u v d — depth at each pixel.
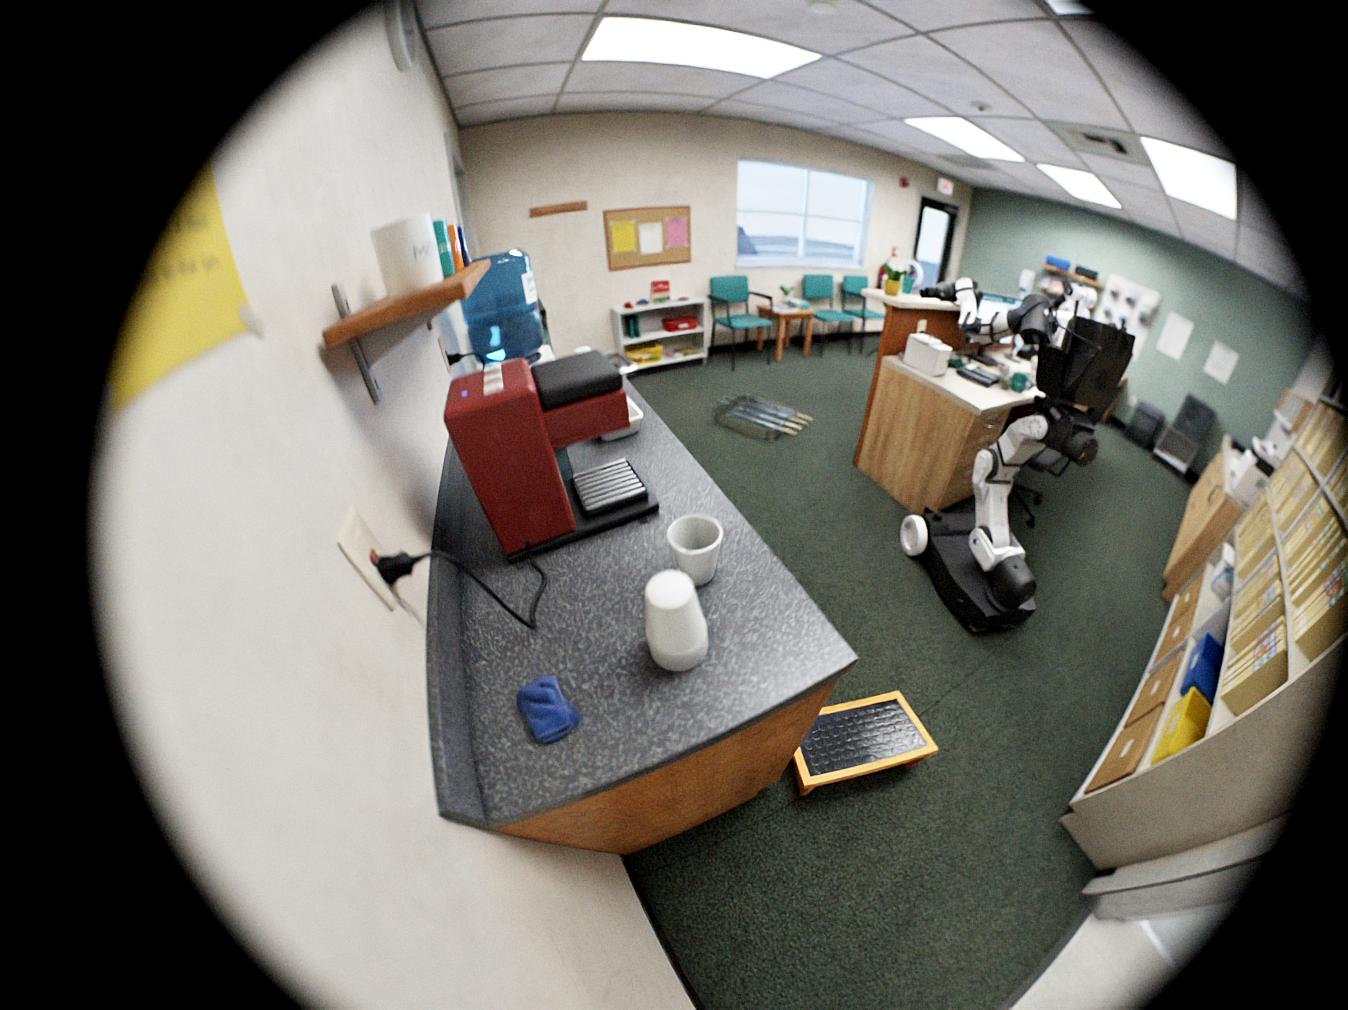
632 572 0.638
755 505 2.162
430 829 0.260
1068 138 1.215
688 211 2.884
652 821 0.689
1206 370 2.167
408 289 0.340
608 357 0.633
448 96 1.101
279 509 0.211
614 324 3.244
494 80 1.107
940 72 1.045
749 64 1.324
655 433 0.966
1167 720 0.741
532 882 0.384
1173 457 2.771
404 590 0.423
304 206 0.224
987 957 0.633
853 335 4.659
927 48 0.855
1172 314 2.301
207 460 0.132
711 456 2.517
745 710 0.471
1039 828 0.907
